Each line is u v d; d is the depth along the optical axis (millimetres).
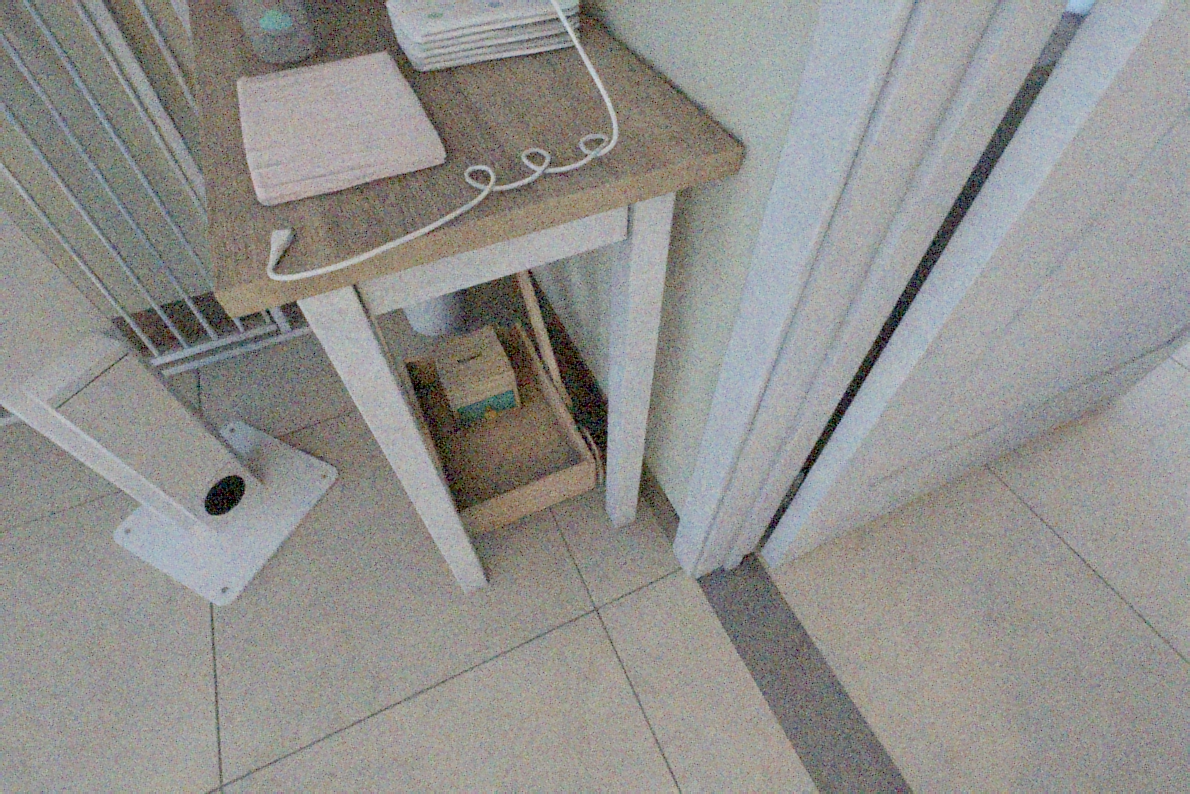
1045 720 862
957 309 494
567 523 1065
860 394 635
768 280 486
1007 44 325
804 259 435
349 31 607
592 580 1000
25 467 1155
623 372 692
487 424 1138
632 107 499
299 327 1354
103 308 1244
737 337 565
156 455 887
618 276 597
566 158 451
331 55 572
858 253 443
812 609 965
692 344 690
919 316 525
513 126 482
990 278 476
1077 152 384
